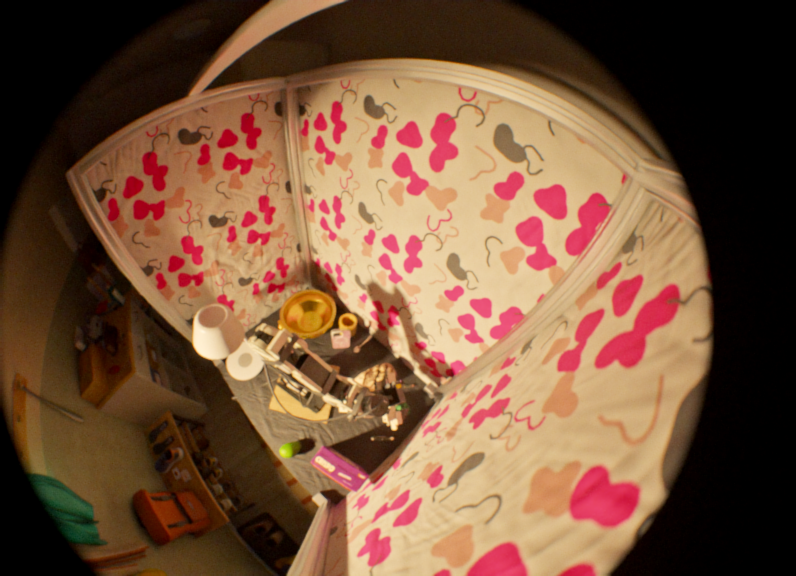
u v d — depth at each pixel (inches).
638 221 2.84
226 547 26.72
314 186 24.43
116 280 41.57
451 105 8.22
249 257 28.73
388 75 7.87
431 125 10.34
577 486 2.24
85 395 18.23
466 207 13.13
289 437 28.59
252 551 31.80
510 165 8.61
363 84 10.41
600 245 5.82
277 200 25.67
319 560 8.30
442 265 18.41
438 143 11.10
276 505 42.67
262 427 29.07
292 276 38.53
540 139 5.90
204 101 9.15
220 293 28.58
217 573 16.43
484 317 17.90
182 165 13.43
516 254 12.19
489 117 7.23
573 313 8.48
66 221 17.24
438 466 11.97
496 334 17.74
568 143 4.62
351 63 8.14
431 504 8.27
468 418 14.61
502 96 4.98
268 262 32.14
